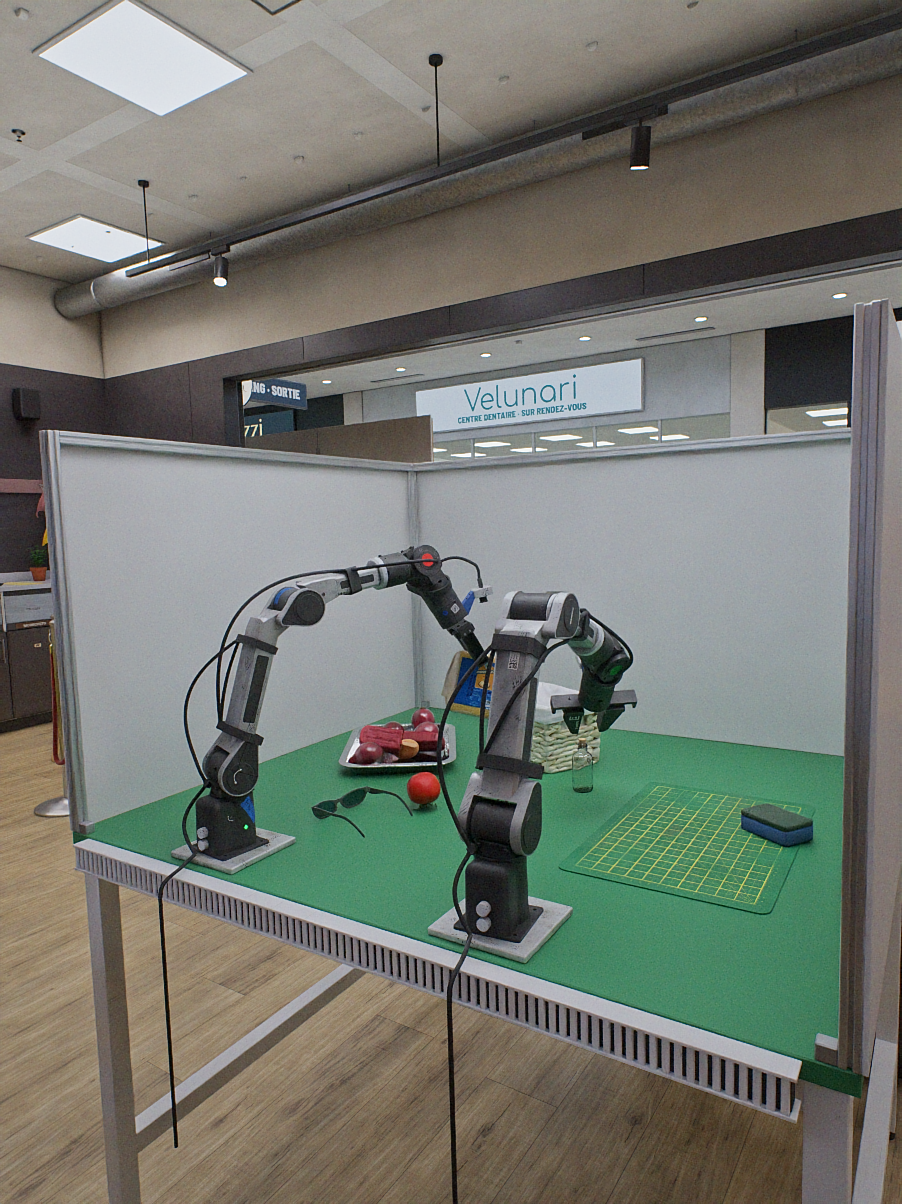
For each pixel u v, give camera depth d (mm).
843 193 3448
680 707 1869
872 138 3370
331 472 1929
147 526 1493
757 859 1185
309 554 1872
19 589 5389
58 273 5960
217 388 5736
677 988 868
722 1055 762
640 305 4086
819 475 1661
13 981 2365
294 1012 1808
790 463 1688
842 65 3090
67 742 1363
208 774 1272
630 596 1907
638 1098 1813
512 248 4340
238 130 3917
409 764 1627
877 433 669
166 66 3342
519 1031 2063
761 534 1734
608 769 1643
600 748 1798
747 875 1133
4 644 5326
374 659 2096
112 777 1446
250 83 3512
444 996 938
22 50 3235
